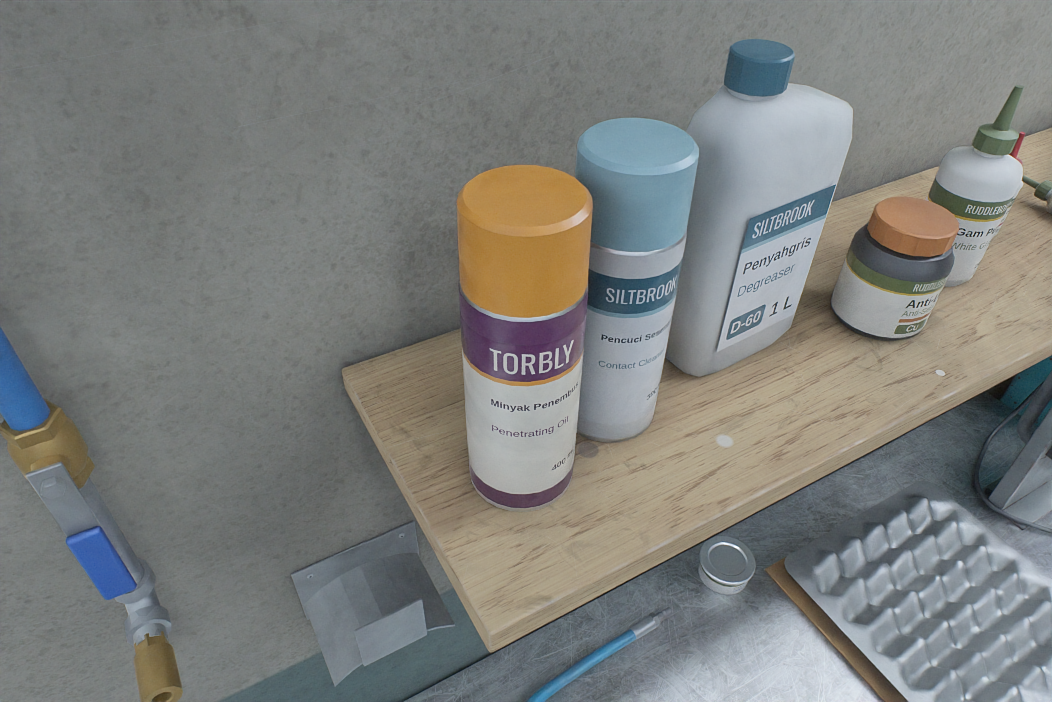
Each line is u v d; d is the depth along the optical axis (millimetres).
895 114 715
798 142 439
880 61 657
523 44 472
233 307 479
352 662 644
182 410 506
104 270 423
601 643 975
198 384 500
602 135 392
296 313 506
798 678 943
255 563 635
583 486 467
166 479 534
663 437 499
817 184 473
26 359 431
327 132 441
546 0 462
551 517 449
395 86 446
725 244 463
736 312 507
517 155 520
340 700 845
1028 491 1154
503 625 397
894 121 721
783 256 499
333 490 630
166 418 503
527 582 416
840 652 966
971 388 547
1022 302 617
